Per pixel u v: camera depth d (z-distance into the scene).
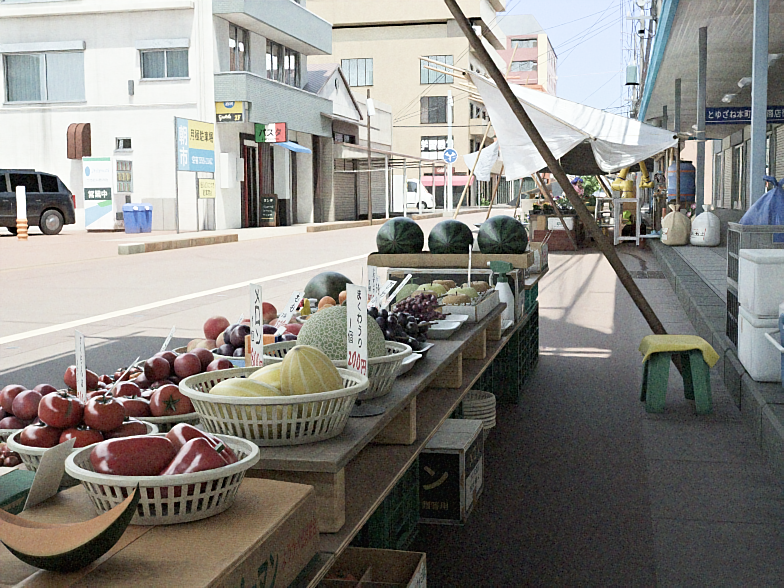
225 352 2.311
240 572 1.012
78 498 1.213
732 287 4.410
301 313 3.214
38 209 24.249
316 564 1.274
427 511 2.591
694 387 3.857
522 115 4.342
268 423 1.390
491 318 2.918
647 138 14.605
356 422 1.559
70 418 1.494
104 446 1.104
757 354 3.657
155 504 1.091
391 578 2.111
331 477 1.379
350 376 1.566
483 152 24.538
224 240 19.297
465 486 2.586
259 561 1.064
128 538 1.065
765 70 7.848
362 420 1.573
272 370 1.531
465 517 2.592
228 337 2.343
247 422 1.392
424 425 2.044
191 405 1.747
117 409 1.503
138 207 25.142
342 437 1.462
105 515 0.954
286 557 1.152
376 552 2.113
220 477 1.109
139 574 0.966
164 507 1.155
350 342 1.645
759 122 7.890
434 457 2.573
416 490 2.508
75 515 1.148
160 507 1.094
